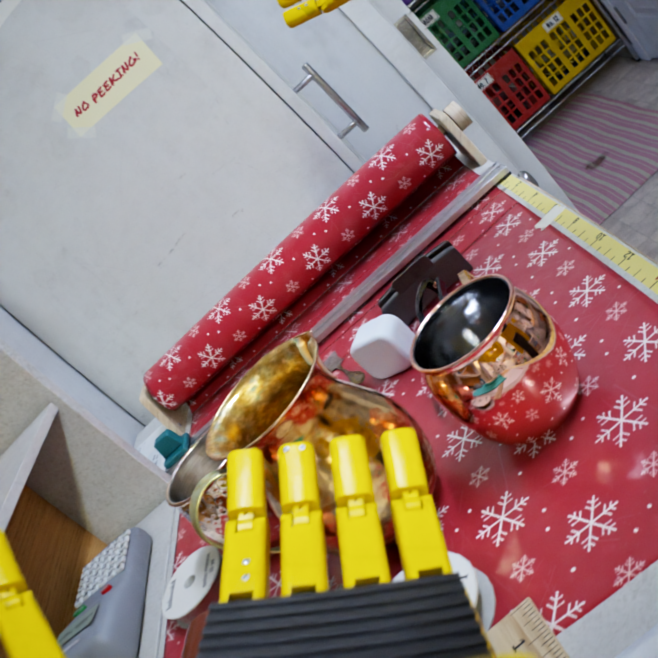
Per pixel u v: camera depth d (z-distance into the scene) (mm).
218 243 1088
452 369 426
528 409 428
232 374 1003
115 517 876
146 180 1041
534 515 416
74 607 761
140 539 776
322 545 239
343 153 1052
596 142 2704
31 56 952
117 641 623
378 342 641
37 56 953
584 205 2454
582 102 3061
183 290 1113
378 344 642
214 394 1007
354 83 1545
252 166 1047
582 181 2580
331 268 968
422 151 863
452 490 491
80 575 809
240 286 937
